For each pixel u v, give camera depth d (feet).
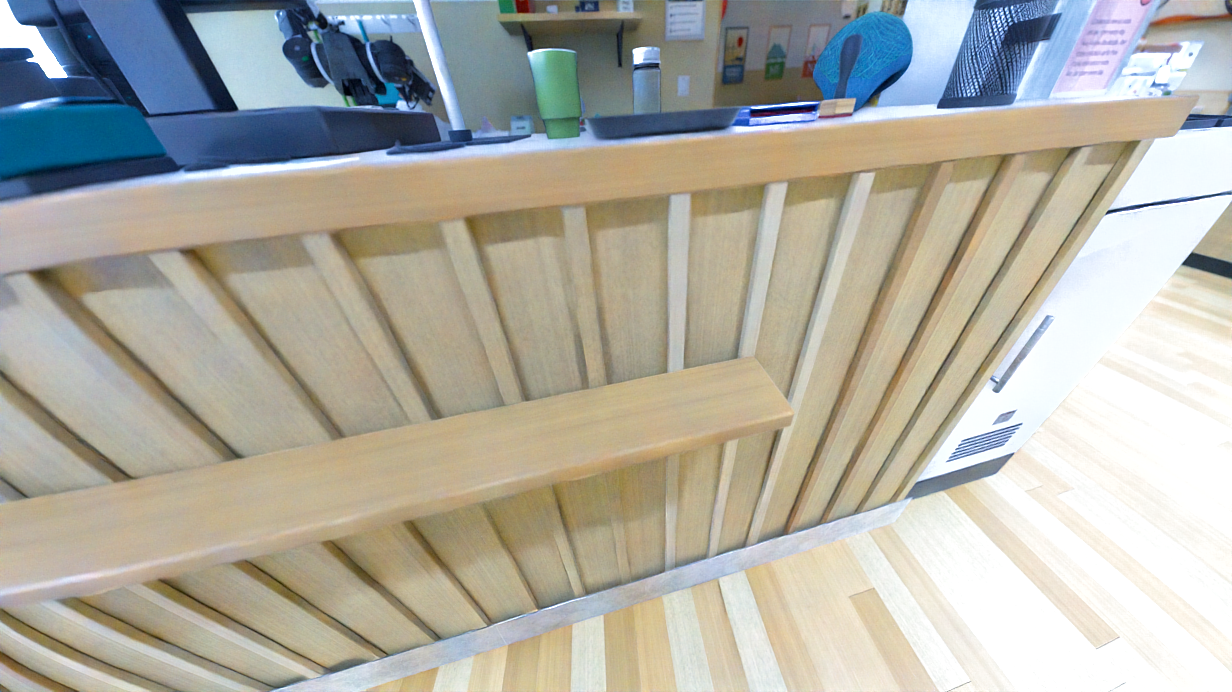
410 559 1.586
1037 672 2.206
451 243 0.865
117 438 0.966
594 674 2.340
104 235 0.697
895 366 1.668
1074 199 1.349
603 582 2.196
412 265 0.904
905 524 3.038
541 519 1.660
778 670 2.300
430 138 1.925
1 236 0.651
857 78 1.803
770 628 2.488
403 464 0.992
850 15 16.022
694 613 2.591
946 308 1.522
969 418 2.571
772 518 2.277
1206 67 11.509
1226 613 2.334
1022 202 1.292
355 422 1.121
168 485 0.976
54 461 0.956
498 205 0.840
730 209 1.029
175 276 0.767
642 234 1.005
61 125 0.758
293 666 1.792
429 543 1.555
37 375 0.831
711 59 6.340
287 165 0.819
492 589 1.911
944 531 2.969
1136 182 1.642
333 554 1.397
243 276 0.828
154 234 0.717
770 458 1.857
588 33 5.738
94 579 0.776
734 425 1.040
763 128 1.007
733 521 2.164
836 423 1.757
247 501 0.919
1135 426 3.727
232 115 1.092
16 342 0.783
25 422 0.849
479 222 0.886
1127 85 19.947
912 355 1.595
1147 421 3.769
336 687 2.025
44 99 1.178
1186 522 2.869
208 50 4.864
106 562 0.795
